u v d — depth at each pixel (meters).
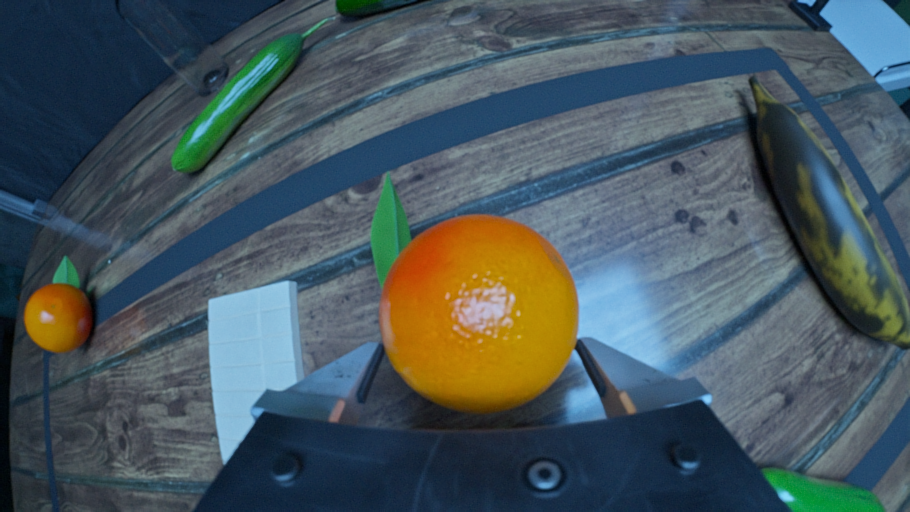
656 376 0.081
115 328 0.183
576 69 0.198
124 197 0.237
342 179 0.189
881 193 0.132
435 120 0.195
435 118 0.195
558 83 0.194
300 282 0.171
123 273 0.201
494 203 0.171
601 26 0.213
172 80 0.305
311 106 0.218
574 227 0.162
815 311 0.122
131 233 0.215
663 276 0.147
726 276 0.141
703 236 0.150
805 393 0.109
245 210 0.194
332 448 0.051
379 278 0.127
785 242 0.140
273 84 0.225
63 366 0.181
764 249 0.141
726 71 0.187
